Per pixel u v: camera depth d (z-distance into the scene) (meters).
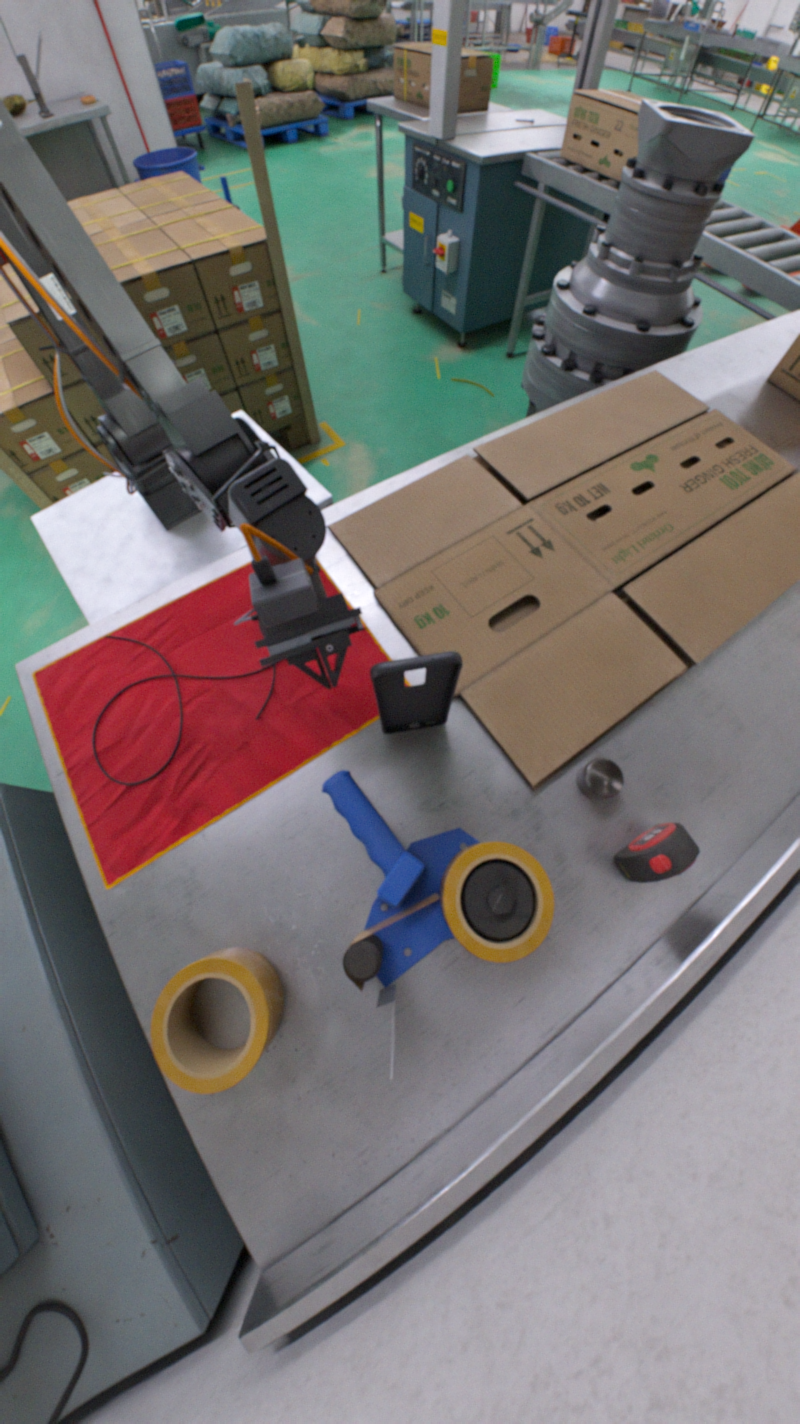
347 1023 0.367
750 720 0.495
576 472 0.623
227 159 3.633
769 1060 0.254
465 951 0.393
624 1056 0.346
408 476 0.642
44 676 0.493
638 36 6.200
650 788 0.460
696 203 0.711
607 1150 0.272
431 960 0.389
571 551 0.561
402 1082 0.350
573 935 0.400
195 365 1.369
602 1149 0.275
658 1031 0.347
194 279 1.176
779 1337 0.127
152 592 0.599
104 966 0.446
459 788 0.455
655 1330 0.156
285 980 0.379
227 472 0.334
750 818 0.448
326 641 0.373
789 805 0.452
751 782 0.464
